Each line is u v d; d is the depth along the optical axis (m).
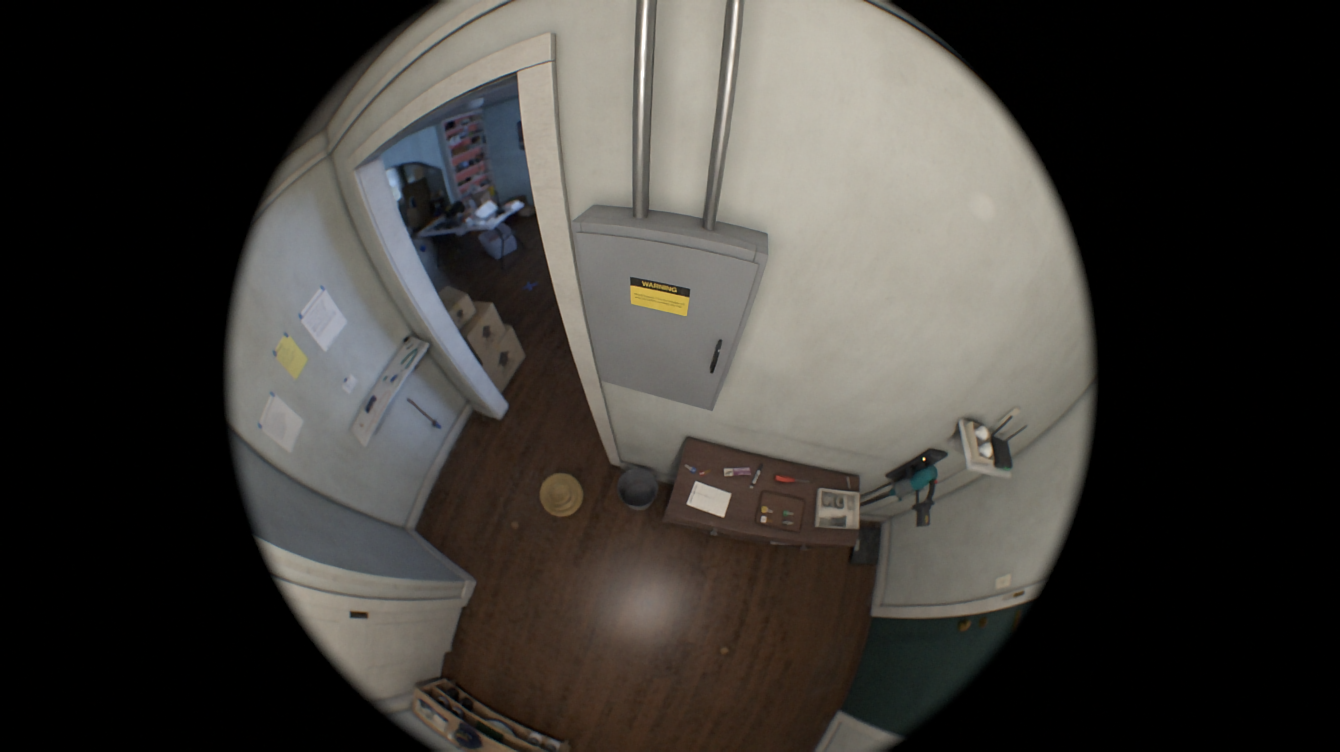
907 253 0.366
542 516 1.669
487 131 3.207
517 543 1.533
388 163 1.878
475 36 0.155
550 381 2.313
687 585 1.459
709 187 0.389
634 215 0.463
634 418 1.251
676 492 1.081
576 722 0.741
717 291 0.496
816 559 1.519
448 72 0.220
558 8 0.143
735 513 1.032
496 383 2.109
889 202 0.315
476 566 1.377
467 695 0.632
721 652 1.162
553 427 2.069
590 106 0.334
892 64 0.109
